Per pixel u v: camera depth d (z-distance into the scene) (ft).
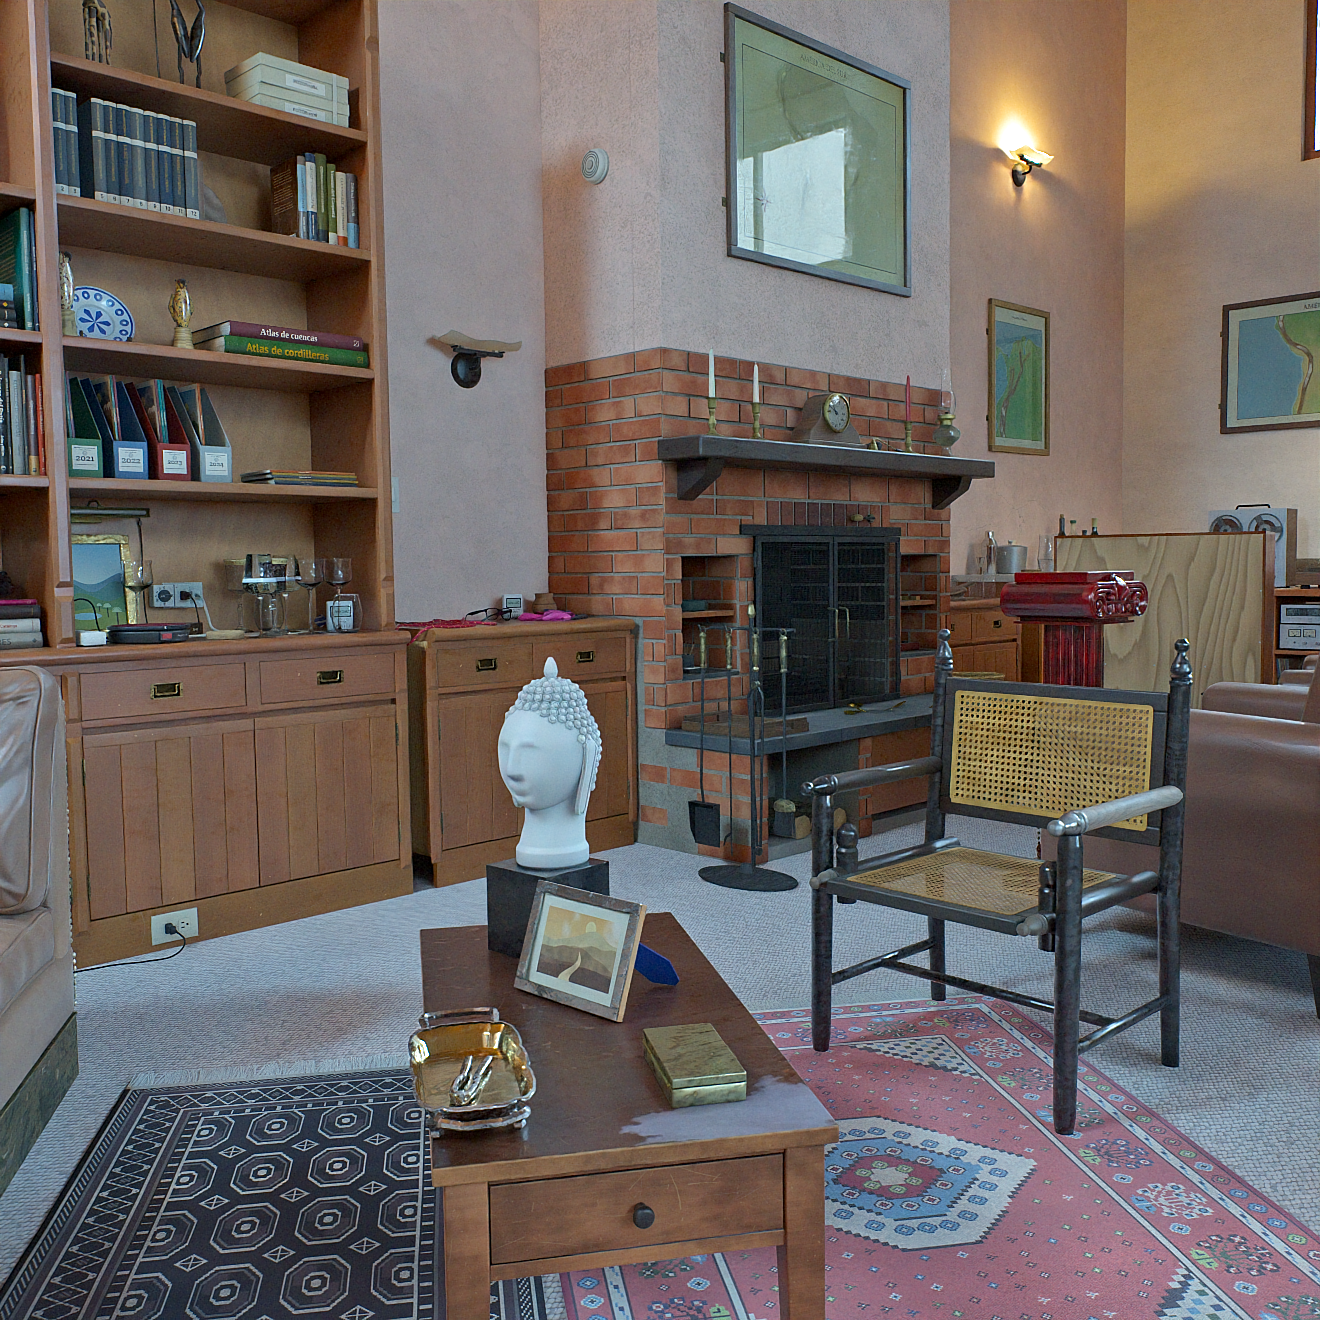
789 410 15.087
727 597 14.720
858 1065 7.829
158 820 10.427
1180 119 24.226
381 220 11.859
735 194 14.191
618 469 14.141
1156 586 14.607
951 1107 7.208
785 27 14.680
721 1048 5.007
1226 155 23.662
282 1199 6.259
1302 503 23.060
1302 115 22.727
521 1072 4.778
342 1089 7.574
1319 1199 6.156
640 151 13.648
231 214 12.170
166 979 9.725
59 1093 7.448
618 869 13.053
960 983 8.005
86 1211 6.168
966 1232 5.863
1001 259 21.957
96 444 10.254
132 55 11.461
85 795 10.003
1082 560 15.005
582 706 6.623
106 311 10.876
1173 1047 7.759
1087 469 24.414
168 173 10.679
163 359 10.656
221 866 10.815
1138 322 25.028
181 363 10.872
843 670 17.236
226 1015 8.918
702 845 13.567
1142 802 7.260
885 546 16.664
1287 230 22.980
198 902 10.681
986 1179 6.363
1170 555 14.509
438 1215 6.083
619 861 13.406
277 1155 6.731
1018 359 22.413
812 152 15.187
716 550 14.307
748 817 13.073
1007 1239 5.797
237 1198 6.275
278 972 9.857
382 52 13.286
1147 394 24.981
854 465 14.975
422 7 13.607
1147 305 24.881
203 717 10.738
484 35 14.185
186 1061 8.089
